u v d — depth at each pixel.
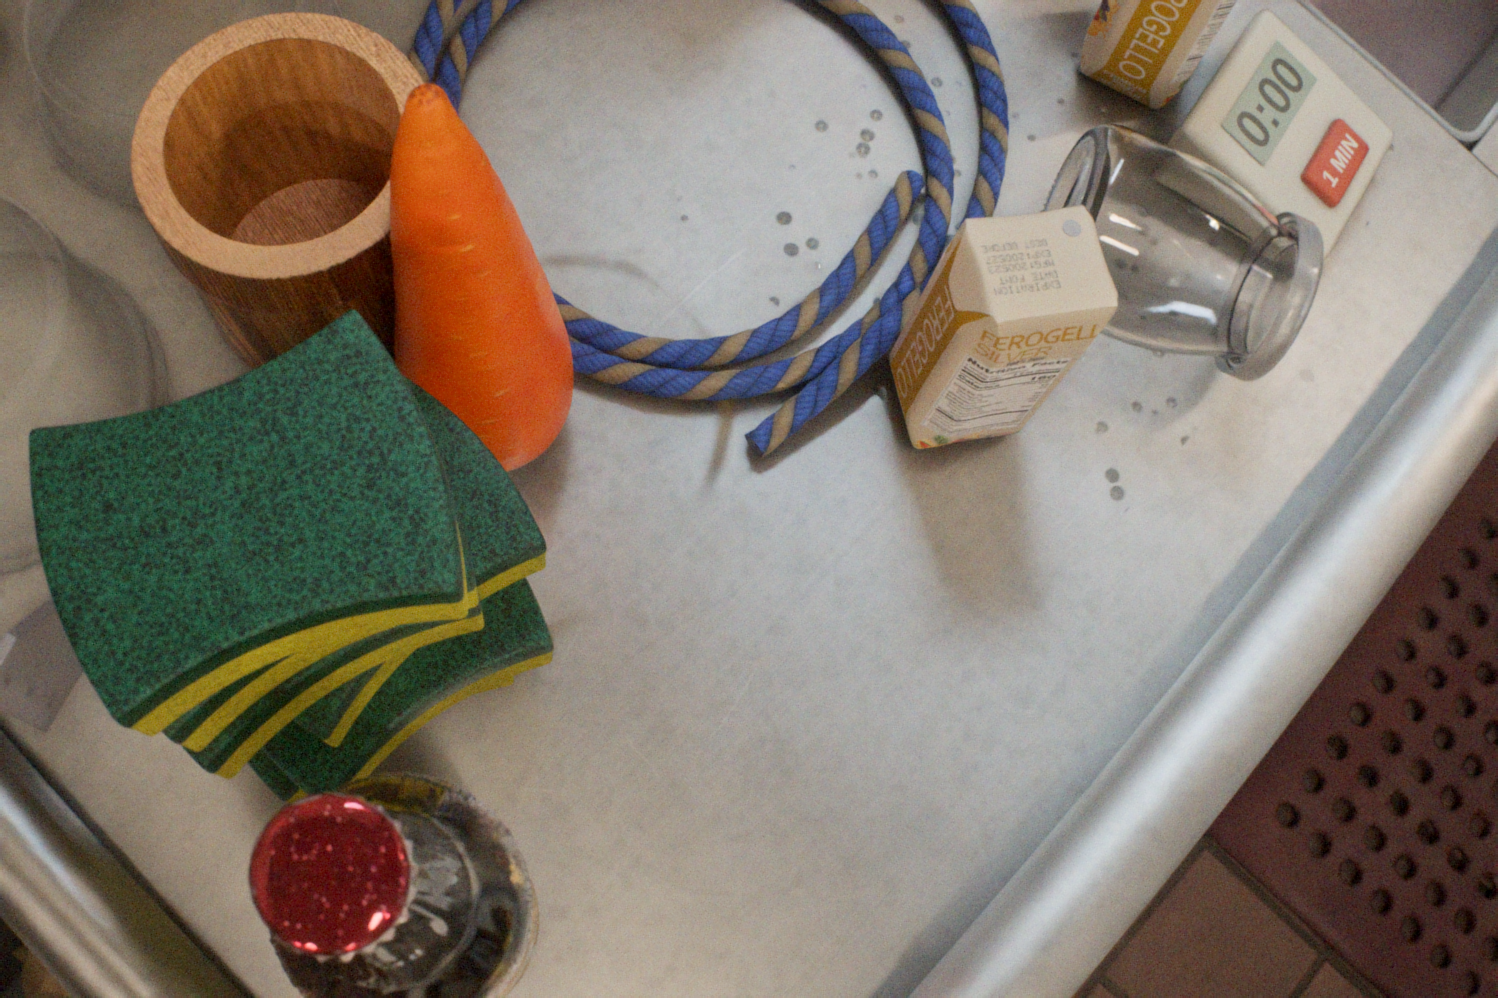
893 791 0.489
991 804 0.491
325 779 0.418
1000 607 0.511
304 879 0.239
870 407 0.527
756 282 0.537
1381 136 0.567
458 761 0.477
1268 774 1.392
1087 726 0.502
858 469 0.520
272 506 0.329
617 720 0.486
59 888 0.419
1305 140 0.554
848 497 0.517
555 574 0.498
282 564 0.326
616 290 0.530
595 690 0.488
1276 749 1.401
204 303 0.474
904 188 0.542
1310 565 0.494
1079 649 0.510
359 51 0.440
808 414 0.512
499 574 0.422
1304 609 0.486
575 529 0.503
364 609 0.330
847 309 0.538
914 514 0.518
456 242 0.397
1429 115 0.596
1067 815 0.475
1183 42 0.529
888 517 0.516
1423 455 0.508
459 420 0.424
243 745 0.377
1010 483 0.525
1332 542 0.497
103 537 0.324
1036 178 0.562
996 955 0.446
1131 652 0.512
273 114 0.476
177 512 0.327
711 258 0.538
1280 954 1.351
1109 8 0.539
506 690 0.485
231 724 0.368
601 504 0.507
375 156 0.498
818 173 0.553
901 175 0.546
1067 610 0.514
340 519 0.330
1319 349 0.555
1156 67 0.547
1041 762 0.497
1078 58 0.581
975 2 0.584
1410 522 0.501
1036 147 0.566
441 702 0.439
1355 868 1.384
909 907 0.479
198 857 0.459
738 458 0.517
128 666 0.316
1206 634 0.516
